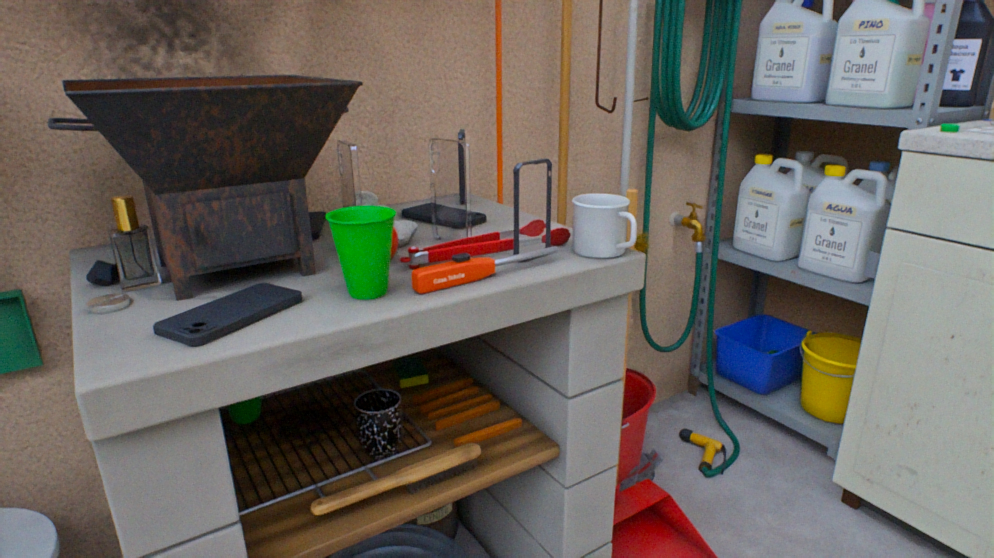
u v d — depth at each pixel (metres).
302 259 0.860
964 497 1.263
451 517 1.409
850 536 1.443
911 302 1.273
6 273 0.965
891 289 1.303
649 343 1.805
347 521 0.886
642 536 1.441
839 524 1.480
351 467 0.992
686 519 1.422
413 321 0.762
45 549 0.927
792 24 1.540
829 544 1.420
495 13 1.235
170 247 0.764
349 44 1.149
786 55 1.568
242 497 0.927
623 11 1.473
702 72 1.621
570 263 0.916
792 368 1.890
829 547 1.412
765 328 2.069
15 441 1.037
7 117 0.912
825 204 1.558
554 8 1.367
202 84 0.937
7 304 0.956
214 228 0.781
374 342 0.740
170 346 0.665
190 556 0.722
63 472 1.092
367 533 0.881
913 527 1.429
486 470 0.992
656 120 1.635
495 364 1.187
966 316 1.195
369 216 0.807
